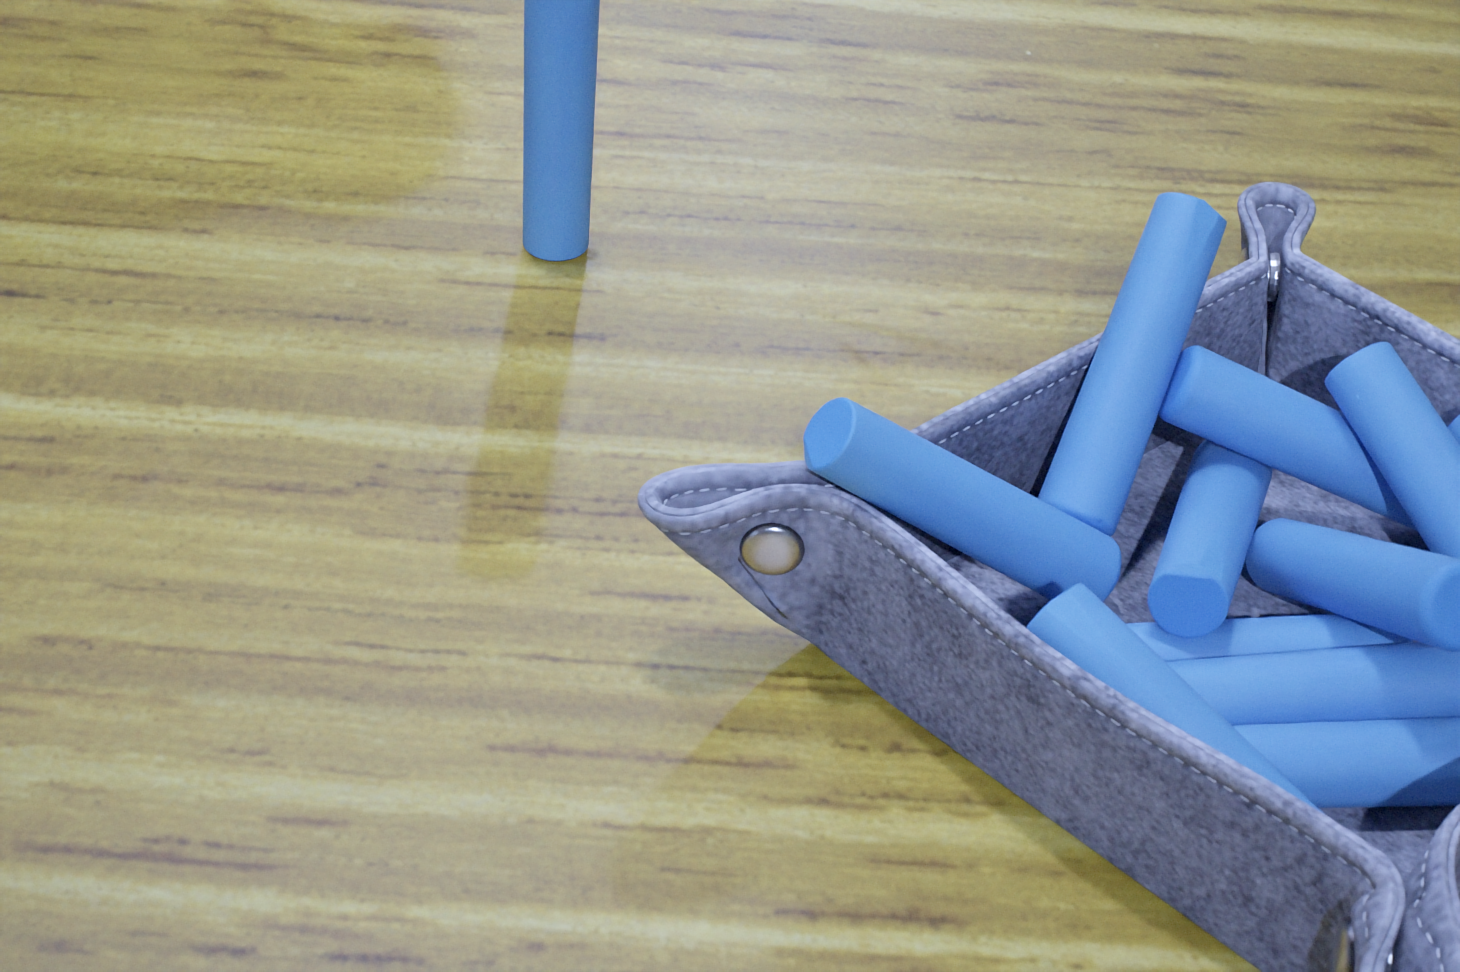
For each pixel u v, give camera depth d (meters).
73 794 0.835
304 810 0.835
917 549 0.845
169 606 0.898
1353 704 0.845
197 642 0.886
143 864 0.816
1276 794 0.776
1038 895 0.824
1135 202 1.096
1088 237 1.076
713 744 0.864
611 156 1.102
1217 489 0.899
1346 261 1.073
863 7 1.195
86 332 1.002
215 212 1.060
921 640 0.856
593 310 1.026
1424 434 0.896
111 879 0.811
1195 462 0.928
